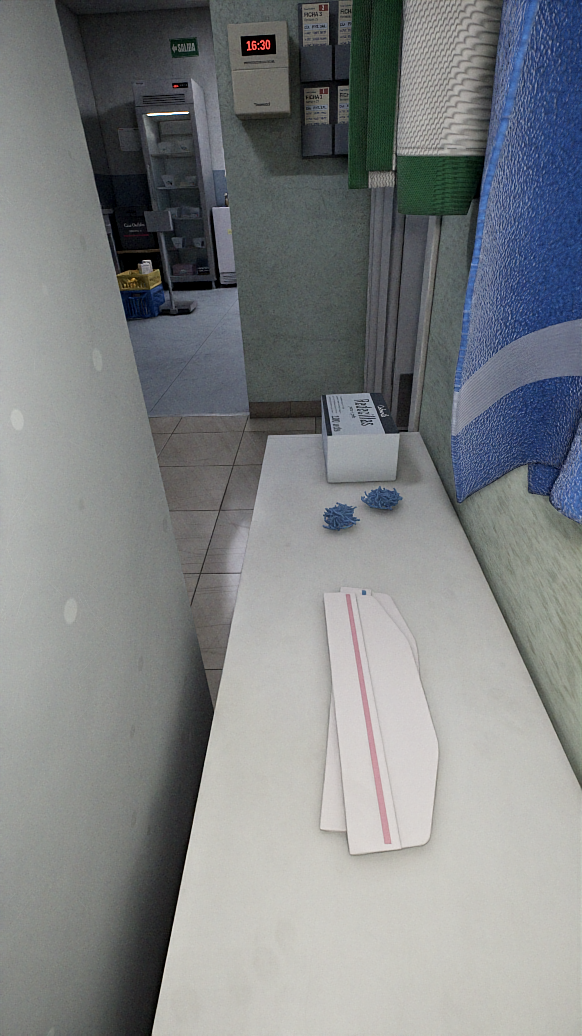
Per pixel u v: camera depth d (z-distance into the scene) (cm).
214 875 35.2
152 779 38.5
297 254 192.0
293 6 152.9
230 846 36.7
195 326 412.3
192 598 127.2
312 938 32.0
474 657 50.8
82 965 26.9
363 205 182.1
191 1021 28.9
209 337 376.1
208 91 532.5
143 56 518.0
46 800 23.7
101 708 29.8
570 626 42.0
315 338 209.9
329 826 37.1
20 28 22.5
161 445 209.1
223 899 33.9
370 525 72.0
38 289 23.7
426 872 34.8
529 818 37.6
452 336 76.9
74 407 27.0
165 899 41.2
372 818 36.9
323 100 163.1
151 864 38.0
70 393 26.6
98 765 29.2
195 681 52.1
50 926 23.9
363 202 181.6
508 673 48.9
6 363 21.1
